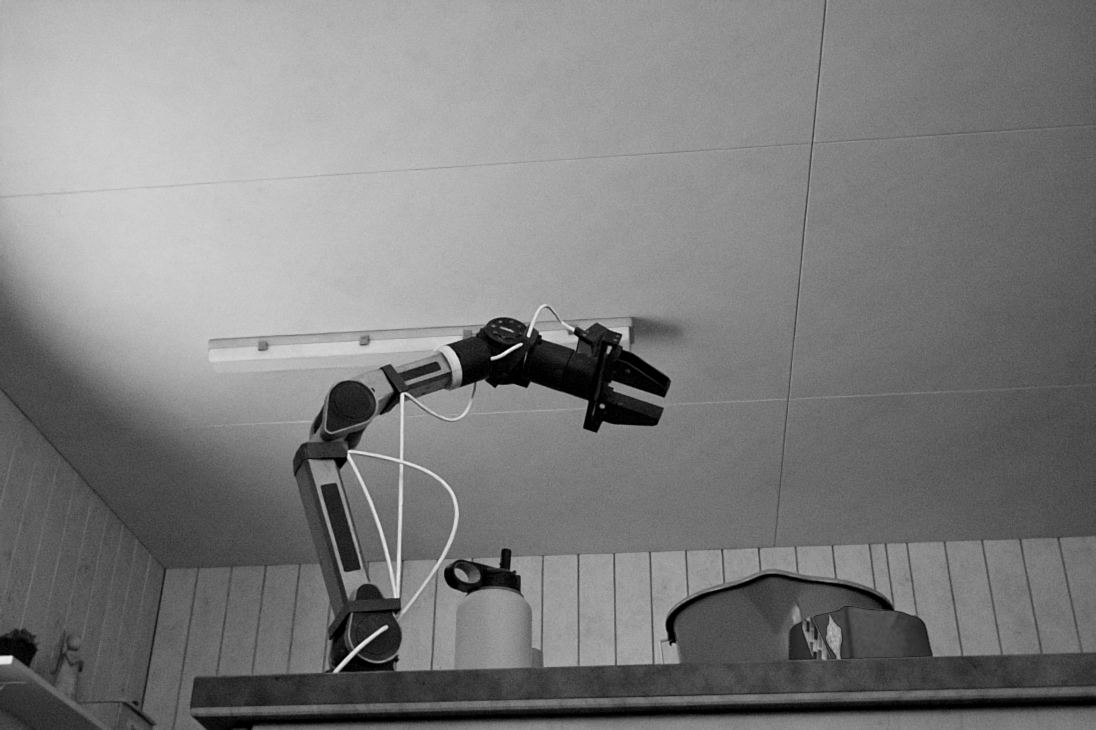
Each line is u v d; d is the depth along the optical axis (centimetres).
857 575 496.6
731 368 393.9
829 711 109.9
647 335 378.9
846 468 448.8
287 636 510.1
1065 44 279.8
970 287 356.6
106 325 377.5
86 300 366.7
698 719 110.8
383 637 142.1
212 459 448.3
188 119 302.8
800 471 451.1
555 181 320.4
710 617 168.6
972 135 304.6
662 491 465.6
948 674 108.5
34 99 297.7
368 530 496.8
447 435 431.8
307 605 515.8
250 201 328.3
